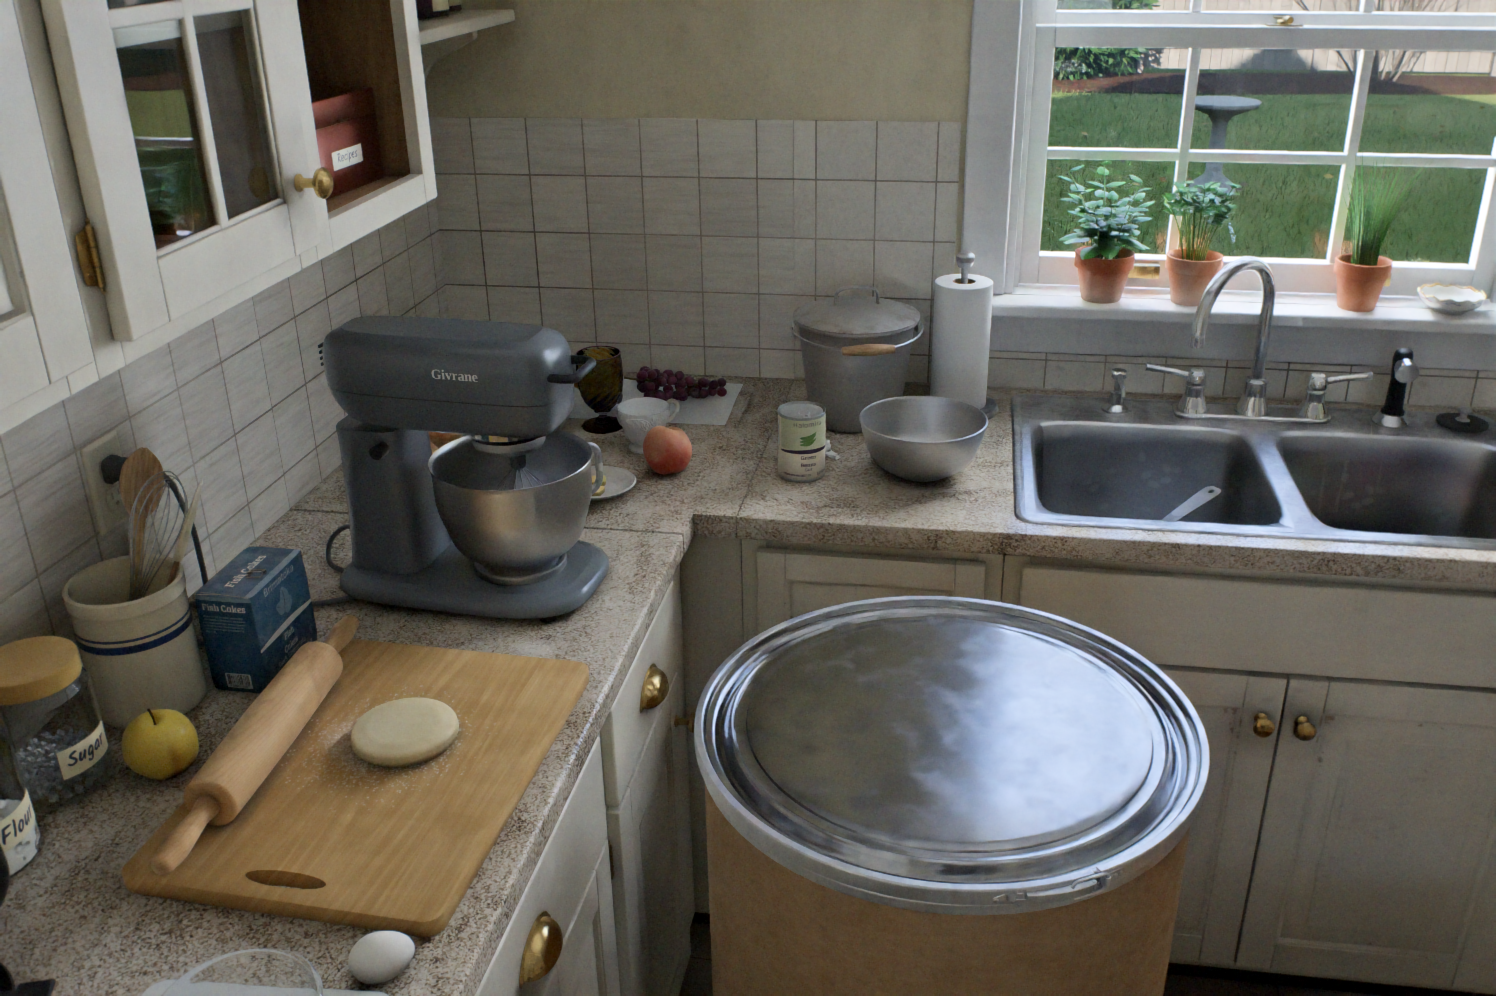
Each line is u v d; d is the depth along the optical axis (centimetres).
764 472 211.6
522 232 249.5
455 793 133.4
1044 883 123.9
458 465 176.4
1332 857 205.8
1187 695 197.8
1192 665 195.7
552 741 143.8
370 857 124.5
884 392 223.2
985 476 208.8
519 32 234.5
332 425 214.0
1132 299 234.8
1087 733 146.3
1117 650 162.9
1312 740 197.4
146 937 117.7
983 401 232.7
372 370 162.4
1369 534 187.3
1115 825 132.3
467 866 123.2
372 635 166.3
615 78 235.1
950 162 230.5
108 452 156.8
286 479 200.3
